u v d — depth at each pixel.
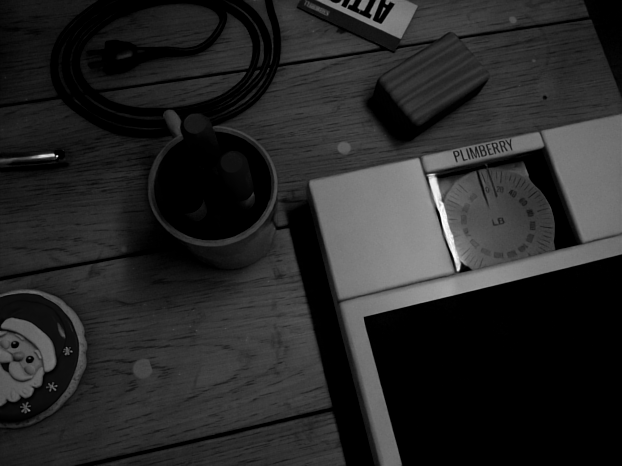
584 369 0.349
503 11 0.477
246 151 0.345
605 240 0.376
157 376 0.378
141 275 0.396
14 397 0.354
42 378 0.360
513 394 0.342
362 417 0.360
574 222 0.379
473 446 0.332
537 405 0.341
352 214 0.369
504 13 0.477
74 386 0.367
